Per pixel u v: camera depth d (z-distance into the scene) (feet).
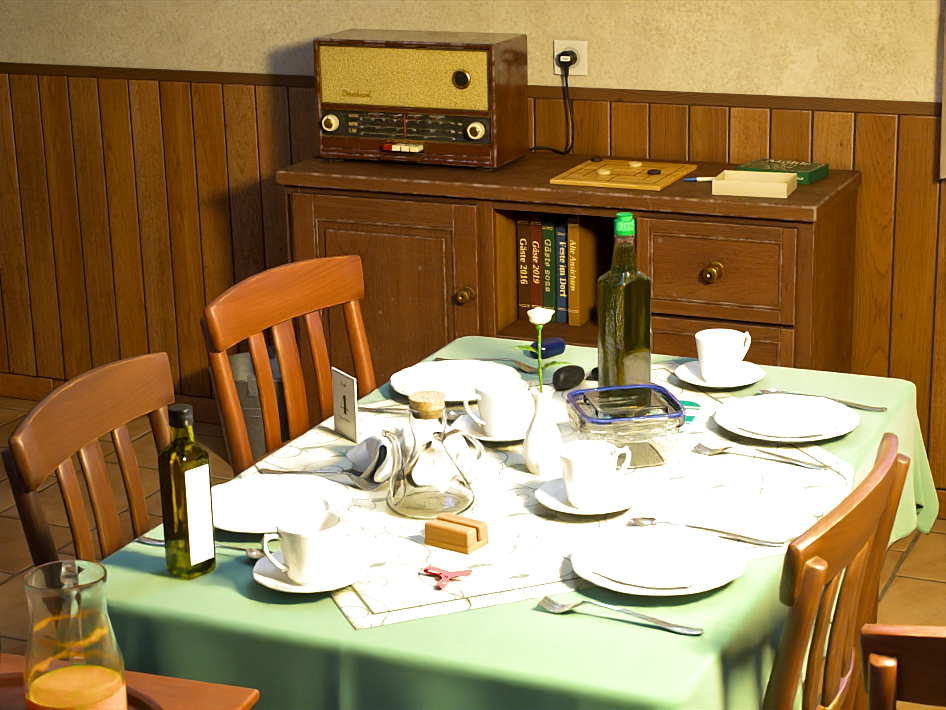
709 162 14.566
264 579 7.502
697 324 13.588
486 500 8.431
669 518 8.171
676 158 14.732
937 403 14.397
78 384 8.551
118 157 16.913
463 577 7.615
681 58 14.516
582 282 14.533
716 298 13.497
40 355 17.899
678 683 6.682
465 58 14.253
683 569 7.566
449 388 9.951
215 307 9.917
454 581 7.579
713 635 7.050
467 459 8.755
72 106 16.970
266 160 16.282
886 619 12.924
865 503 6.978
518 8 14.960
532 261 14.617
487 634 7.107
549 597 7.417
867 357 14.527
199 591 7.557
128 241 17.117
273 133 16.180
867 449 8.980
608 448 8.320
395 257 14.475
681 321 13.633
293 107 16.029
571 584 7.522
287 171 14.658
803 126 14.244
